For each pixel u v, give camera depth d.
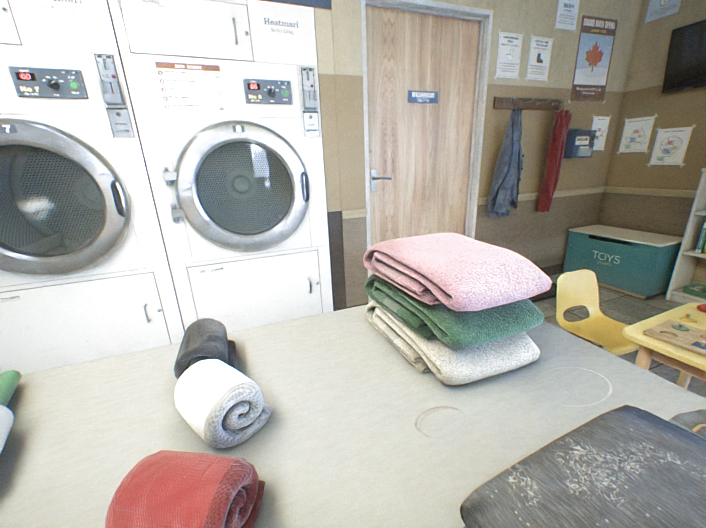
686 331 1.118
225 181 2.493
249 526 0.237
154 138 1.639
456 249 0.452
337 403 0.366
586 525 0.182
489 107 2.321
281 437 0.323
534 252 2.929
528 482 0.208
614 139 2.896
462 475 0.277
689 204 2.486
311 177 1.989
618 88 2.741
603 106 2.735
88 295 1.722
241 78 1.706
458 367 0.375
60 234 2.188
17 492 0.278
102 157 1.562
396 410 0.352
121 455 0.310
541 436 0.312
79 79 1.464
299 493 0.267
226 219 2.573
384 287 0.489
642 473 0.208
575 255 2.960
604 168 2.960
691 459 0.216
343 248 2.212
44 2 1.364
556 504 0.194
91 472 0.293
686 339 1.070
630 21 2.583
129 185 1.656
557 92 2.511
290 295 2.155
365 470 0.285
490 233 2.666
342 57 1.861
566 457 0.222
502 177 2.339
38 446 0.324
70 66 1.449
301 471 0.286
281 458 0.300
